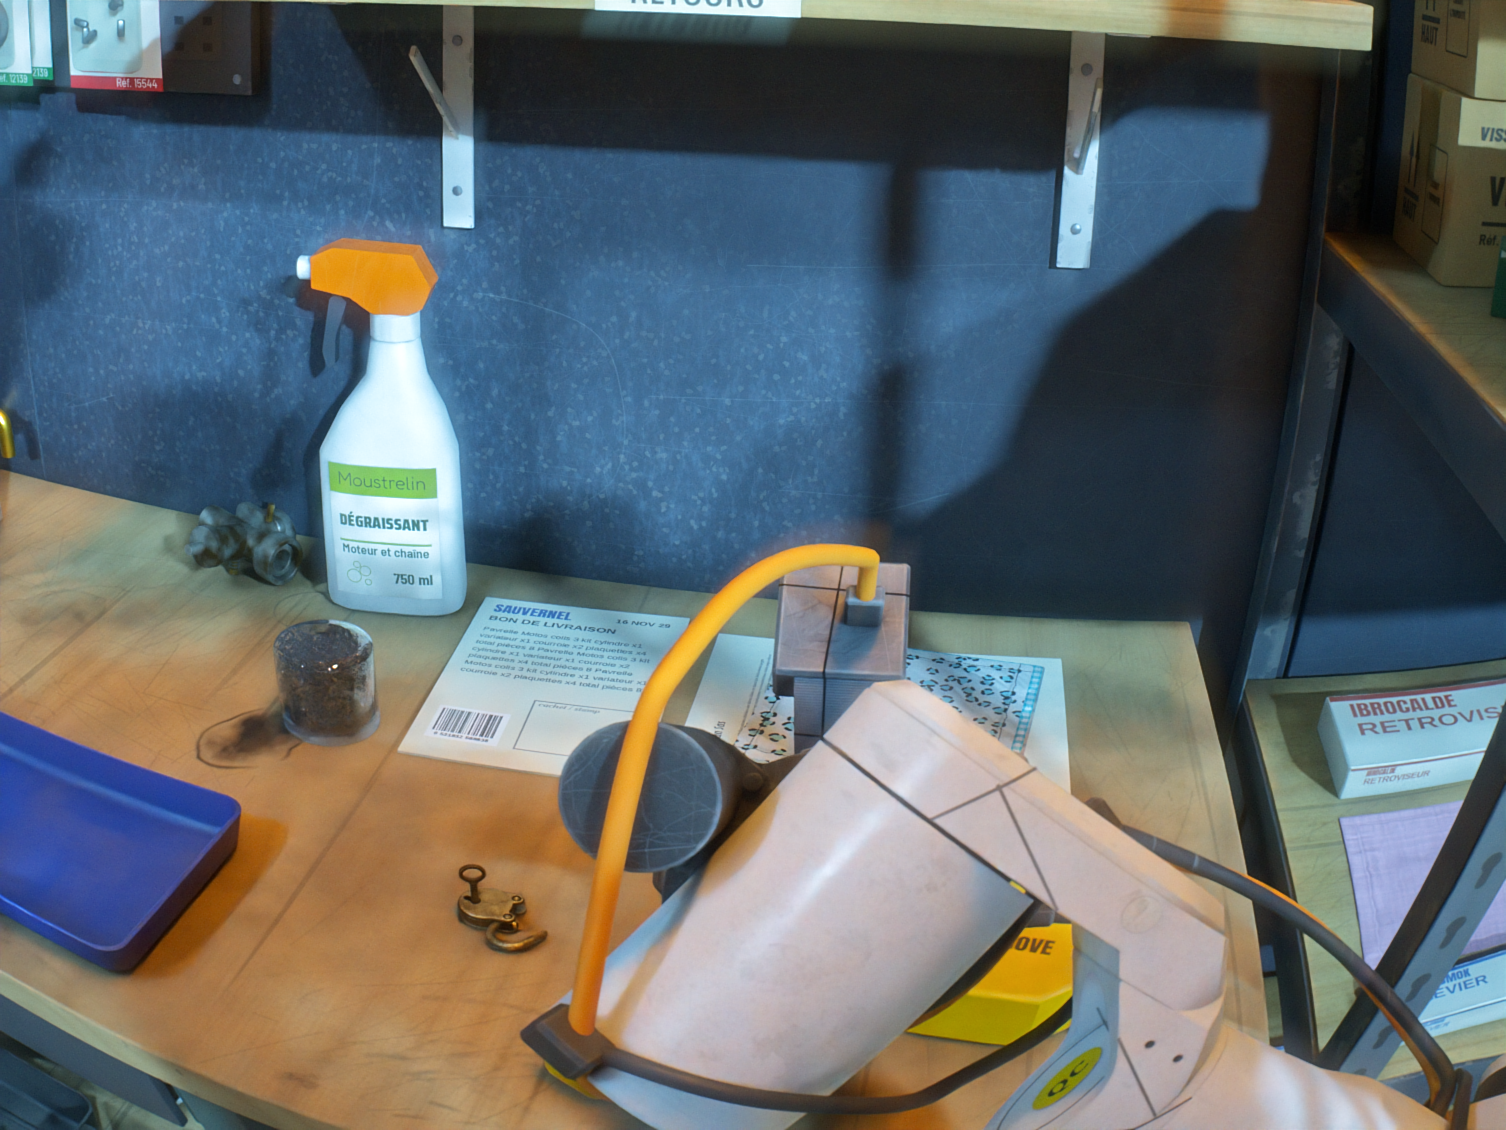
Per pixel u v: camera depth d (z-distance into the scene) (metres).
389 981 0.549
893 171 0.923
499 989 0.553
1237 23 0.624
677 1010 0.244
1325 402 0.870
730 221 0.949
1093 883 0.245
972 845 0.253
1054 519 0.940
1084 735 0.788
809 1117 0.462
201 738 0.747
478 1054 0.500
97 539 0.998
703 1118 0.230
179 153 1.021
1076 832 0.252
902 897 0.250
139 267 1.044
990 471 0.943
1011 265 0.918
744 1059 0.236
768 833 0.271
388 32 0.973
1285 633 0.899
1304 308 0.853
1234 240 0.887
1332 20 0.615
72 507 1.049
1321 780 0.758
